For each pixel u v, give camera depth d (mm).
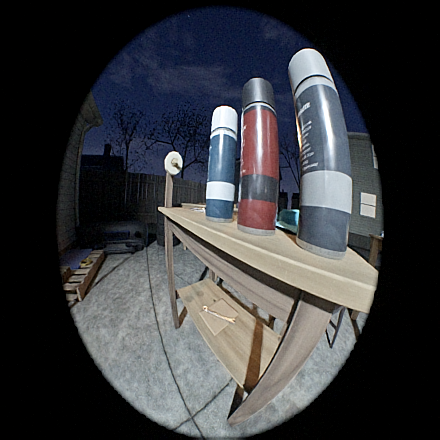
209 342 361
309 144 71
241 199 146
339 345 280
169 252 585
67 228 612
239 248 103
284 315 102
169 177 521
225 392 301
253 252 90
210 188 207
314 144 65
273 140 118
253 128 121
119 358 263
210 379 366
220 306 575
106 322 394
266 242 104
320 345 386
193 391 289
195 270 1537
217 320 479
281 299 108
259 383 101
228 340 376
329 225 59
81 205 1775
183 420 145
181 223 231
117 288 752
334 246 55
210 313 518
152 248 1948
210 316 499
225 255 192
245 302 1020
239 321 478
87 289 480
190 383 326
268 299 123
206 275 1457
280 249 85
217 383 347
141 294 844
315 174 69
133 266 1220
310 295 72
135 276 1052
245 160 136
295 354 71
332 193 55
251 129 123
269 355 289
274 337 364
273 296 118
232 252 111
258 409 86
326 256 61
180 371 376
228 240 115
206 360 474
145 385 226
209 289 714
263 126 115
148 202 3992
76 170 756
